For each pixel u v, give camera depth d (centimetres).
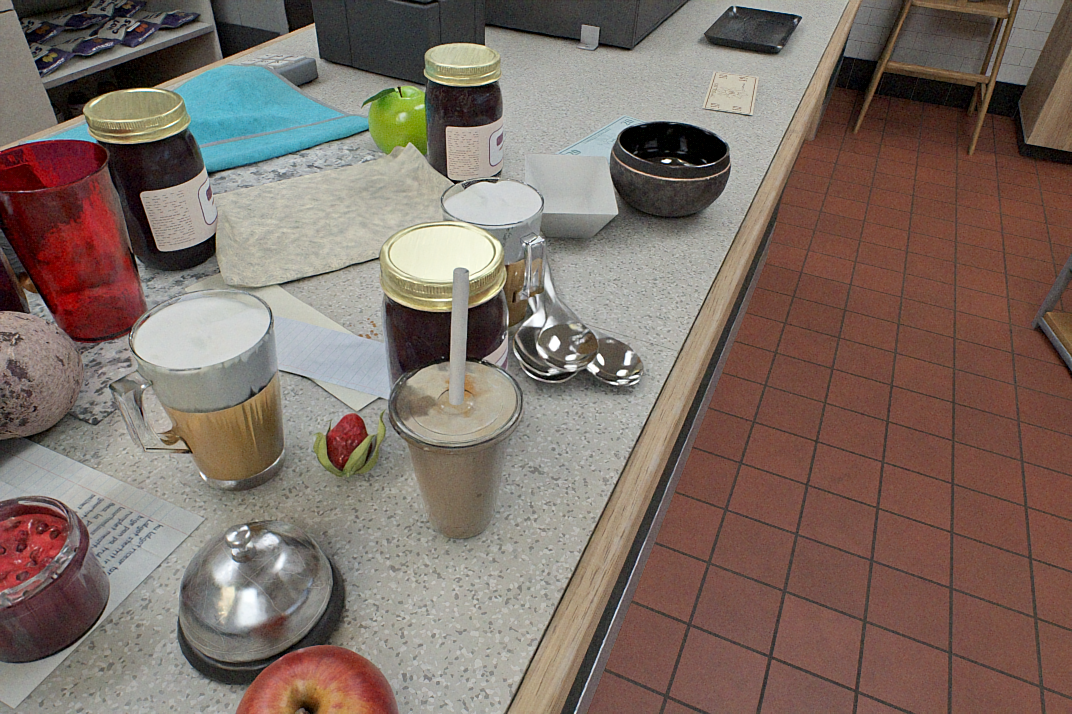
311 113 92.4
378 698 30.9
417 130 80.1
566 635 39.7
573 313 59.0
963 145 322.7
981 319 221.5
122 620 39.4
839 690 131.5
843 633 140.1
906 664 135.7
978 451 178.7
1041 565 153.8
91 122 56.0
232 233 66.2
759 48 118.1
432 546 43.7
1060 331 207.4
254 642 35.9
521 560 43.2
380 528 44.6
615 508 46.4
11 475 46.6
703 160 78.0
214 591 35.9
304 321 59.7
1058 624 143.3
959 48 343.6
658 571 149.1
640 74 108.9
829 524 159.9
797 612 143.1
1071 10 300.8
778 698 129.9
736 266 69.0
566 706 100.5
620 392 54.8
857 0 147.6
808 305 223.7
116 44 224.3
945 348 209.8
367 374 54.9
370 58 102.8
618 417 52.8
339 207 72.8
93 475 46.8
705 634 138.8
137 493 45.8
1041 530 160.8
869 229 261.5
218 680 36.8
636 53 116.4
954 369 202.6
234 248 64.6
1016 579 150.9
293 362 55.7
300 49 111.7
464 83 68.8
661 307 63.4
